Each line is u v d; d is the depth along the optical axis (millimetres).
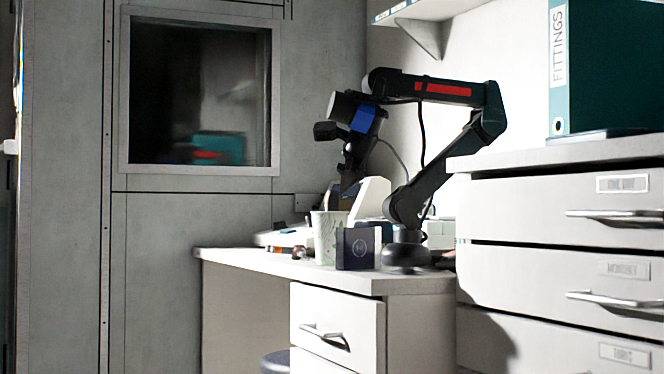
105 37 2471
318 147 2723
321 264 1667
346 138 1736
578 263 1093
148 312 2493
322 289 1573
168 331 2514
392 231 2053
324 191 2725
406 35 2541
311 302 1613
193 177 2560
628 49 1440
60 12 2425
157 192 2515
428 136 2401
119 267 2465
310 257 1981
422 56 2443
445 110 2313
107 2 2476
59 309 2396
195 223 2557
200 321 2553
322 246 1663
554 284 1139
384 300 1359
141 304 2486
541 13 1913
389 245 1451
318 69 2732
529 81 1951
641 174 988
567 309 1112
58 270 2399
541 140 1904
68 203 2416
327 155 2734
